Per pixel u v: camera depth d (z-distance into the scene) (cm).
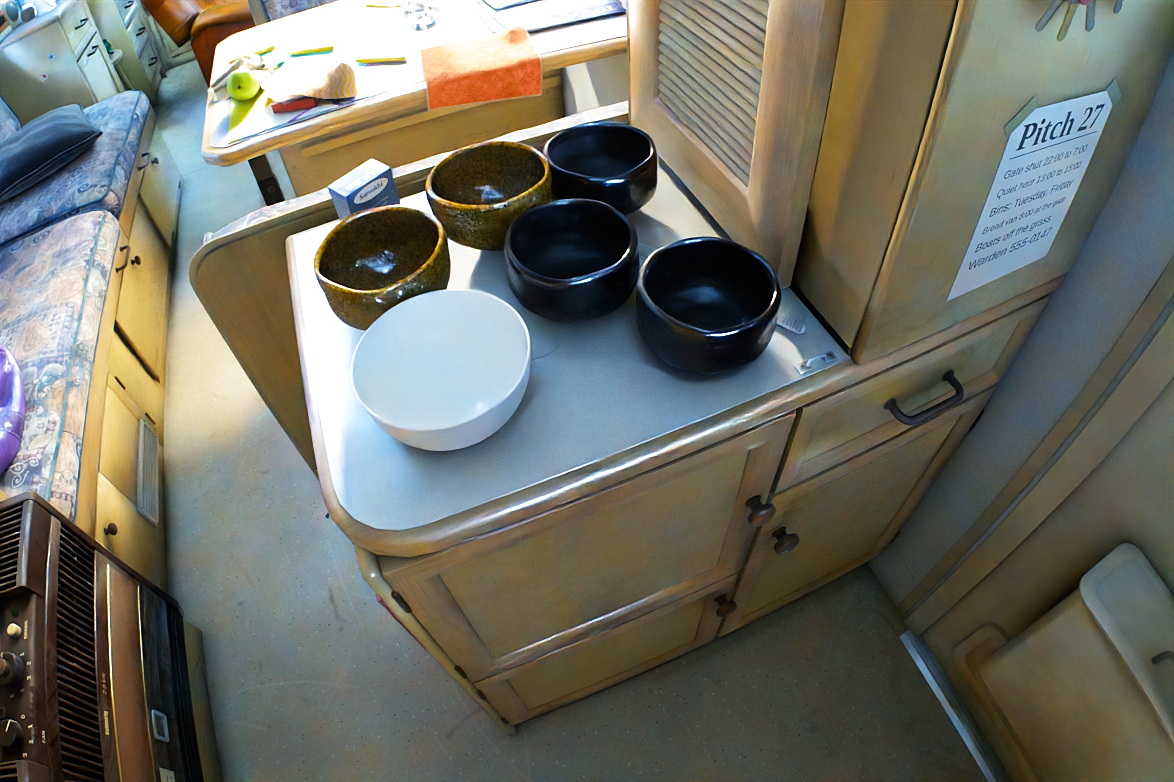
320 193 82.4
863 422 68.0
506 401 47.3
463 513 49.5
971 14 31.6
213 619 125.0
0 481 93.0
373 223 61.8
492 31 131.3
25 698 62.4
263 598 128.1
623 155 72.0
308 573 131.6
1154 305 52.7
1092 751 60.6
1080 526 70.6
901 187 43.0
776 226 55.5
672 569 76.3
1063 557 74.6
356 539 49.2
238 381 167.1
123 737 77.9
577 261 63.9
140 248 172.0
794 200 52.0
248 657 119.7
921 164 40.3
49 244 139.2
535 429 53.9
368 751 108.1
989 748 98.8
